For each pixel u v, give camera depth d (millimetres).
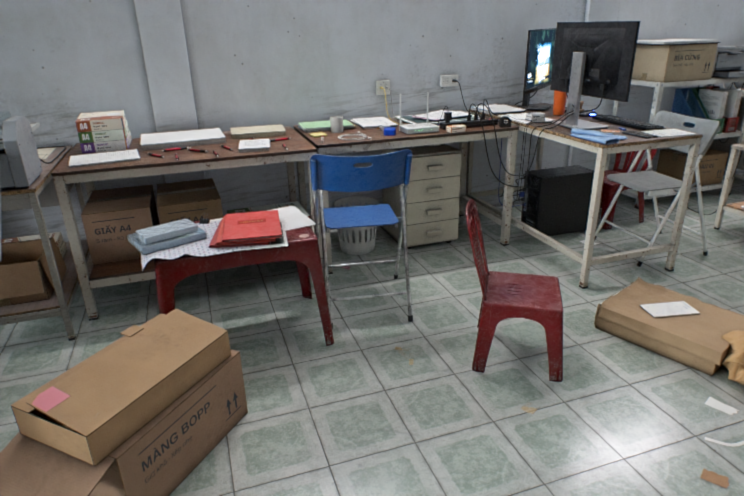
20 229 3095
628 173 3270
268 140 2812
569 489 1628
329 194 3636
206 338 1768
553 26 3737
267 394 2079
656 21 3996
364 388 2100
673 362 2215
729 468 1690
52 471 1426
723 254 3207
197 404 1704
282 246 2186
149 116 3106
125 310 2724
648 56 3767
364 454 1778
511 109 3486
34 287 2421
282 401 2038
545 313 2044
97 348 2405
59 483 1396
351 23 3290
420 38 3462
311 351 2346
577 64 2859
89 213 2617
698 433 1835
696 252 3242
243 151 2649
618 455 1751
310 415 1962
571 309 2638
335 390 2093
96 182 3138
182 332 1780
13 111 2882
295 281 2991
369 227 3251
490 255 3266
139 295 2874
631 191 4071
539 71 3513
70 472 1415
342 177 2401
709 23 4159
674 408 1955
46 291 2467
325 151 2802
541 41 3429
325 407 2001
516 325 2510
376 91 3480
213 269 2121
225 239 2120
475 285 2899
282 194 3529
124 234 2704
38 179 2334
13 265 2378
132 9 2894
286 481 1680
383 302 2745
